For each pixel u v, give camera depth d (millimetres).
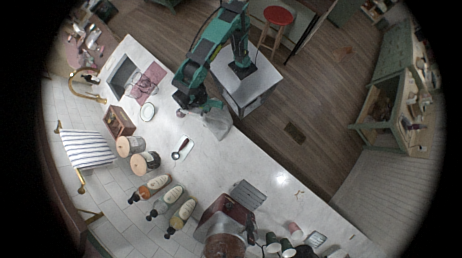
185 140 593
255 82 730
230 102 1401
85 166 282
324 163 1519
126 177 472
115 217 280
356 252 580
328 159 1521
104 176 364
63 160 220
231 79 730
